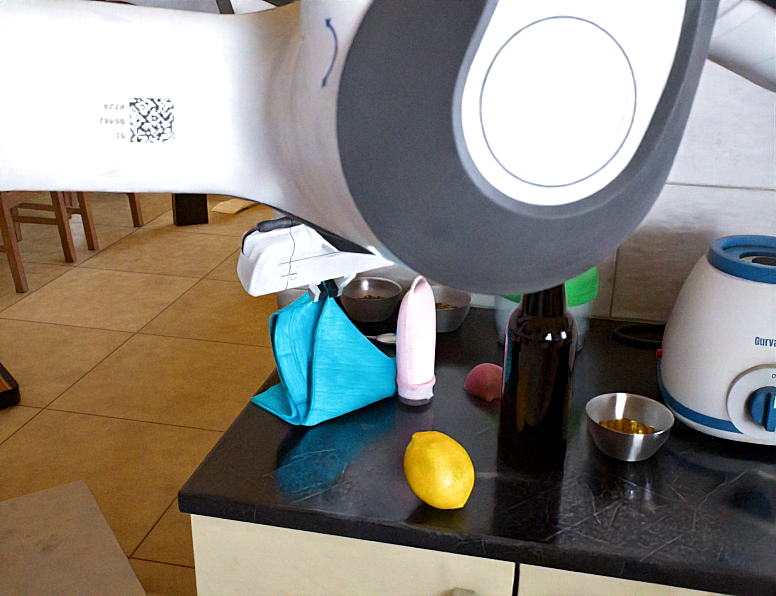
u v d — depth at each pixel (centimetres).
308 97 22.5
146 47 28.9
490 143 19.7
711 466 91.0
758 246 102.0
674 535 80.3
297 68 24.2
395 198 20.5
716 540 79.7
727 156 115.5
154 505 230.0
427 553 84.4
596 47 19.7
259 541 88.4
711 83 112.8
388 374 101.9
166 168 30.1
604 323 125.2
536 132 19.9
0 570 99.0
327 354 98.4
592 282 111.2
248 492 85.8
